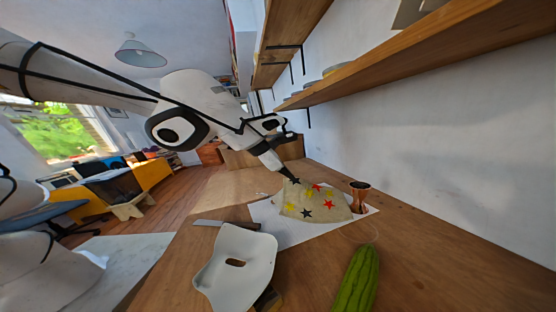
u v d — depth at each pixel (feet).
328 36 1.477
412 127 0.995
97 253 1.556
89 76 0.761
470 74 0.690
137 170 7.147
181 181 9.071
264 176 2.231
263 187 1.845
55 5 4.169
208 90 0.694
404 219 1.022
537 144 0.583
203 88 0.684
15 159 4.789
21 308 0.957
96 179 4.509
